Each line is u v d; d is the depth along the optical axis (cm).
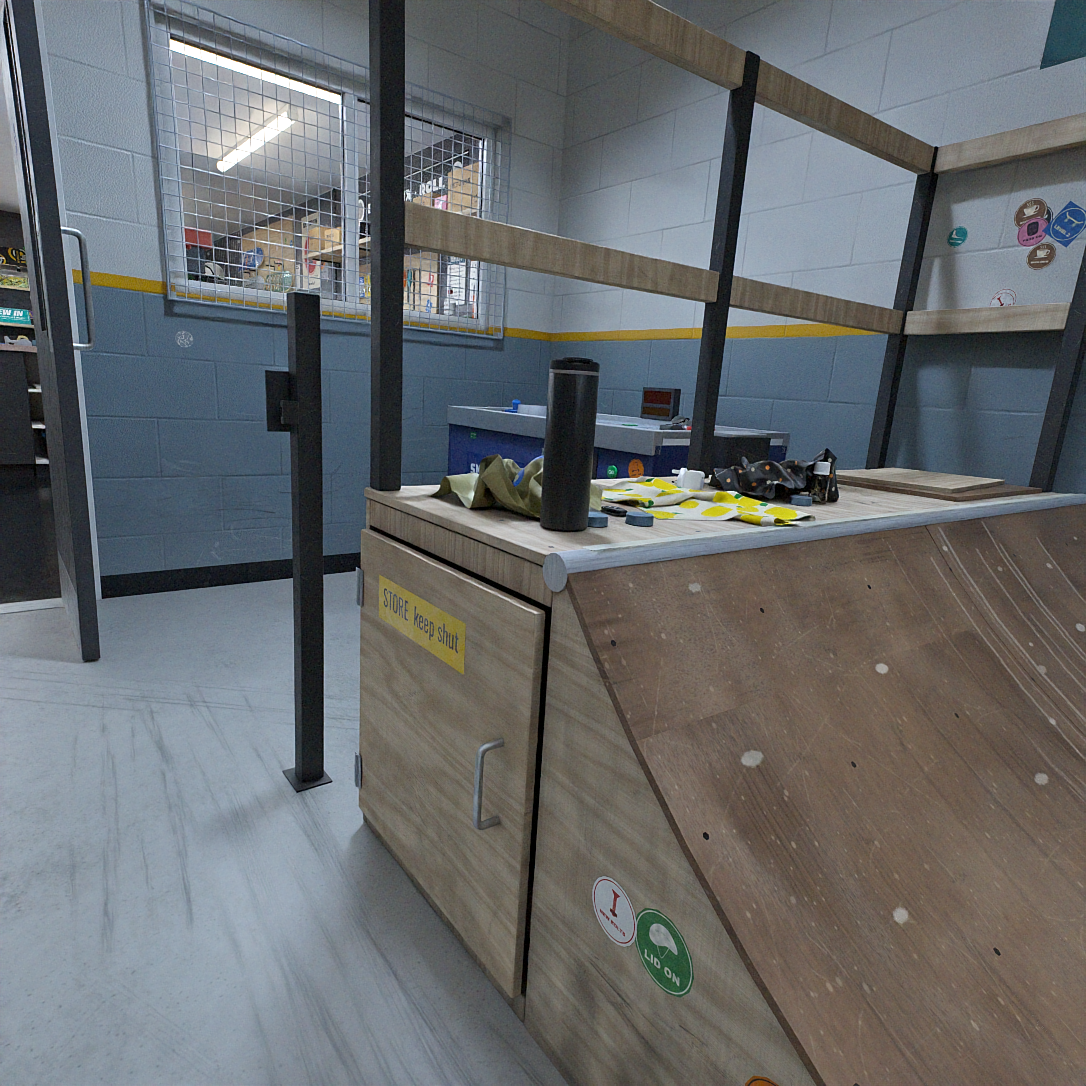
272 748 175.3
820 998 69.7
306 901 126.2
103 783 157.7
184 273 266.4
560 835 93.3
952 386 221.6
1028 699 123.8
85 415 259.3
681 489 151.0
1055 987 81.8
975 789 101.5
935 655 119.1
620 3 139.4
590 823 88.1
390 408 127.8
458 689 107.8
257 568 308.1
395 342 125.8
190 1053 98.5
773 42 260.6
